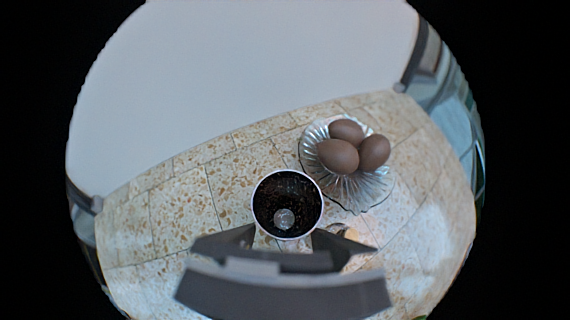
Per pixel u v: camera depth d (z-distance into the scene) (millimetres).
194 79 191
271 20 160
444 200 220
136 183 259
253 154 289
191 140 286
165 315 130
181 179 264
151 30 90
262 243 210
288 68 250
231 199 245
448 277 105
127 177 252
